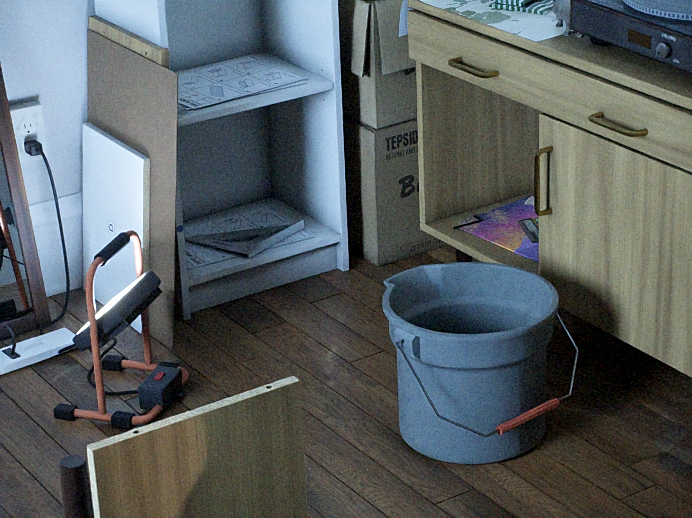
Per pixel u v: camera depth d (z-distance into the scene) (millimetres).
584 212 3123
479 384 2949
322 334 3503
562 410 3185
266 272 3687
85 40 3606
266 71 3670
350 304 3623
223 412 2110
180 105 3498
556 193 3178
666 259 2967
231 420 2120
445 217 3637
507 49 3191
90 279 3094
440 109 3537
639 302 3057
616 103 2973
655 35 2920
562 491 2935
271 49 3787
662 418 3144
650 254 2999
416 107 3703
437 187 3599
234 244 3681
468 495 2935
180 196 3483
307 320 3563
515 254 3455
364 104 3674
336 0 3537
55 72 3592
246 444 2145
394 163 3717
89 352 3472
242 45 3782
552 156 3160
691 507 2875
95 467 2033
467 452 3003
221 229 3787
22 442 3157
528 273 3106
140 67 3389
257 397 2131
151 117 3382
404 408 3059
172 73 3282
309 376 3343
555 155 3152
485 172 3657
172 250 3395
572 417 3160
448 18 3334
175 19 3671
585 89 3033
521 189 3728
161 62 3321
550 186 3188
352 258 3833
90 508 1589
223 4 3723
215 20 3725
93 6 3591
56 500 2977
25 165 3623
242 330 3533
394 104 3667
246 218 3836
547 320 2948
